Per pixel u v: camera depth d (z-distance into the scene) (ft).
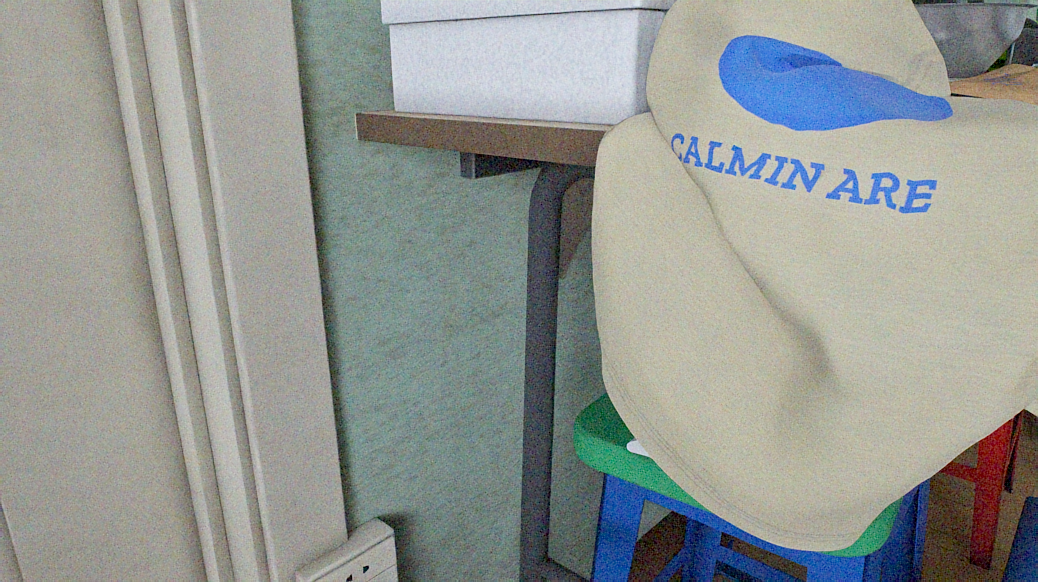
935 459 0.807
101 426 1.661
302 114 1.564
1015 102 0.870
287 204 1.580
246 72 1.452
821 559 1.819
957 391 0.758
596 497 2.910
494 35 1.337
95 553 1.708
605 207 1.103
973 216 0.755
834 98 0.848
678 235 1.038
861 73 0.950
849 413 0.822
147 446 1.752
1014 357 0.721
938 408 0.773
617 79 1.180
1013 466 4.149
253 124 1.485
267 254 1.569
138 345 1.687
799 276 0.819
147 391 1.725
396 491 2.061
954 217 0.765
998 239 0.738
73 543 1.666
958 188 0.762
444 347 2.088
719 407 1.014
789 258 0.829
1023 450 4.667
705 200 1.001
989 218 0.747
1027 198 0.726
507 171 1.712
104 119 1.537
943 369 0.755
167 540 1.840
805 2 1.098
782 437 0.927
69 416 1.605
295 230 1.608
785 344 0.932
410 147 1.848
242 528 1.760
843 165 0.821
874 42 1.057
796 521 0.964
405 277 1.924
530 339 1.777
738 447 0.989
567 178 1.623
